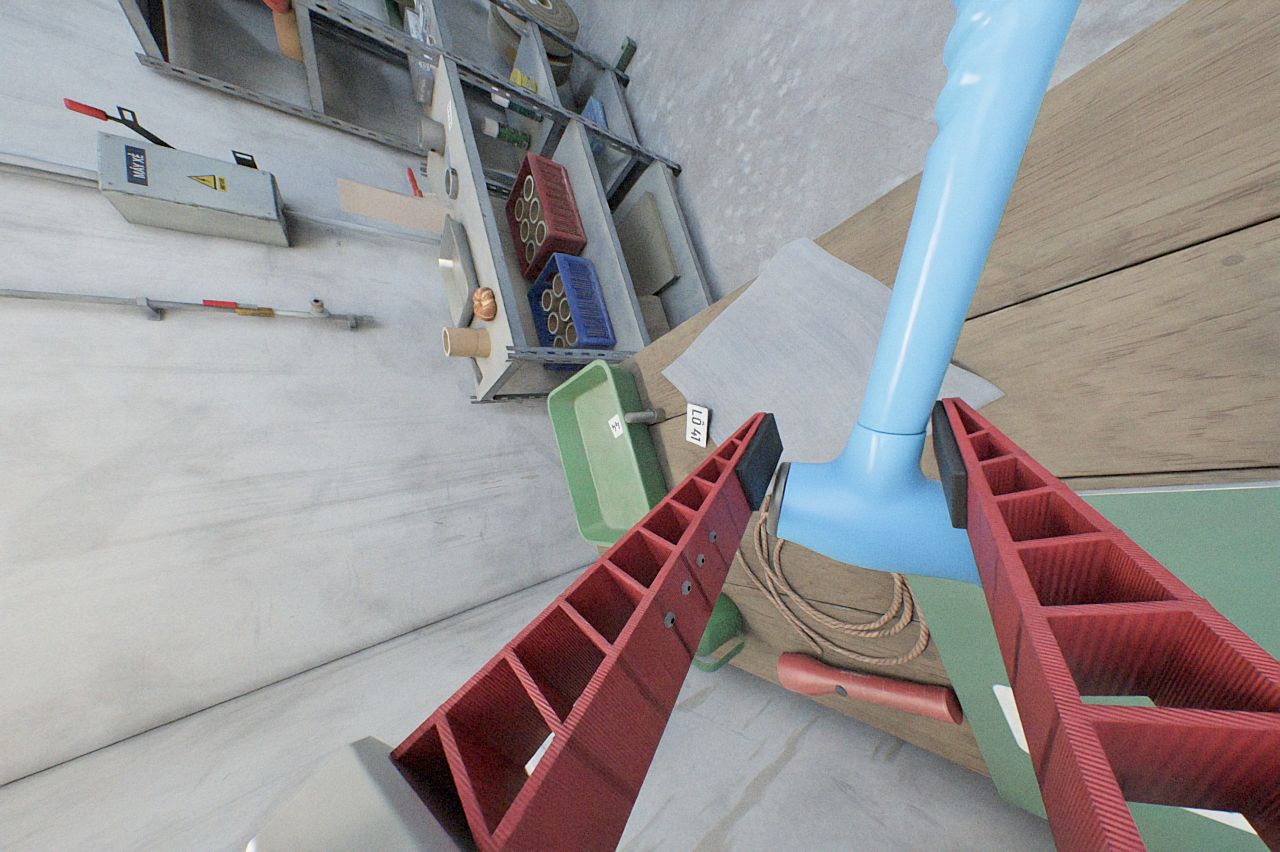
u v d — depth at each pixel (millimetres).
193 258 962
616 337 1219
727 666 558
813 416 381
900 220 301
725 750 405
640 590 53
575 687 58
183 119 1036
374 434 1079
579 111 1918
